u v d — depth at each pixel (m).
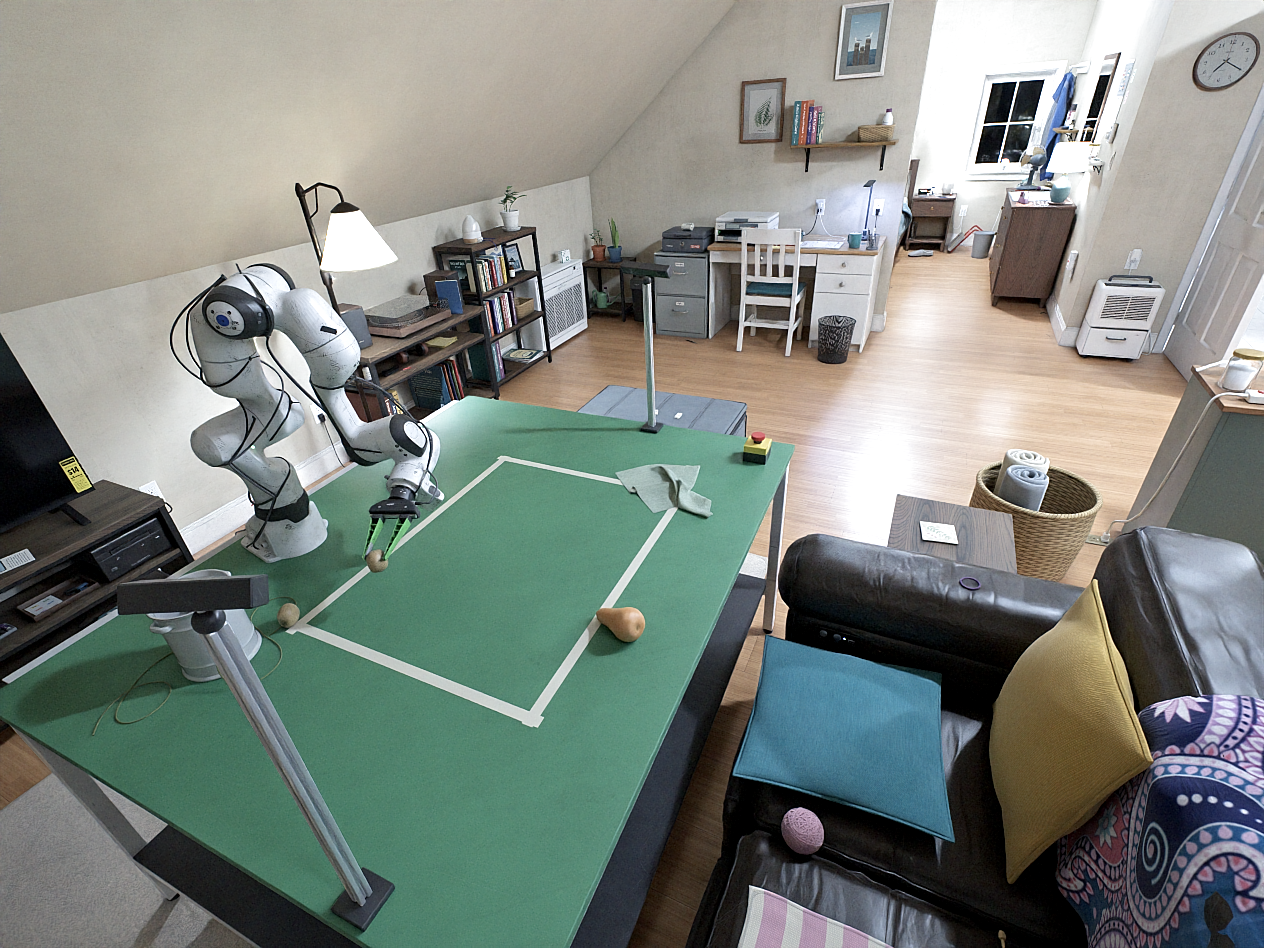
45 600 2.204
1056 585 1.468
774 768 1.299
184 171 2.201
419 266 3.899
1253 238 3.452
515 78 3.211
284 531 1.524
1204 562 1.187
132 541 2.313
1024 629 1.396
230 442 1.351
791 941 1.077
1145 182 3.944
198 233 2.538
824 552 1.626
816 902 1.132
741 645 1.943
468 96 3.049
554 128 4.101
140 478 2.682
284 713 1.139
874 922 1.100
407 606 1.370
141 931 1.551
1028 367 4.260
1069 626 1.194
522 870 0.879
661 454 1.899
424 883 0.872
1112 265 4.219
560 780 0.993
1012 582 1.489
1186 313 4.089
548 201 5.025
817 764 1.283
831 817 1.263
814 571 1.589
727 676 1.842
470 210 4.224
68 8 1.507
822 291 4.565
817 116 4.377
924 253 7.194
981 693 1.494
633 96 4.600
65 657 1.298
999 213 7.264
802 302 4.848
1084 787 0.995
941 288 6.041
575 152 4.766
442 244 3.974
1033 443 3.368
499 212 4.501
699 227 5.021
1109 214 4.095
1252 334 4.520
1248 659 0.991
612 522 1.602
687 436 1.991
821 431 3.632
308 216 2.562
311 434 3.411
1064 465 3.160
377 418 3.407
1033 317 5.144
